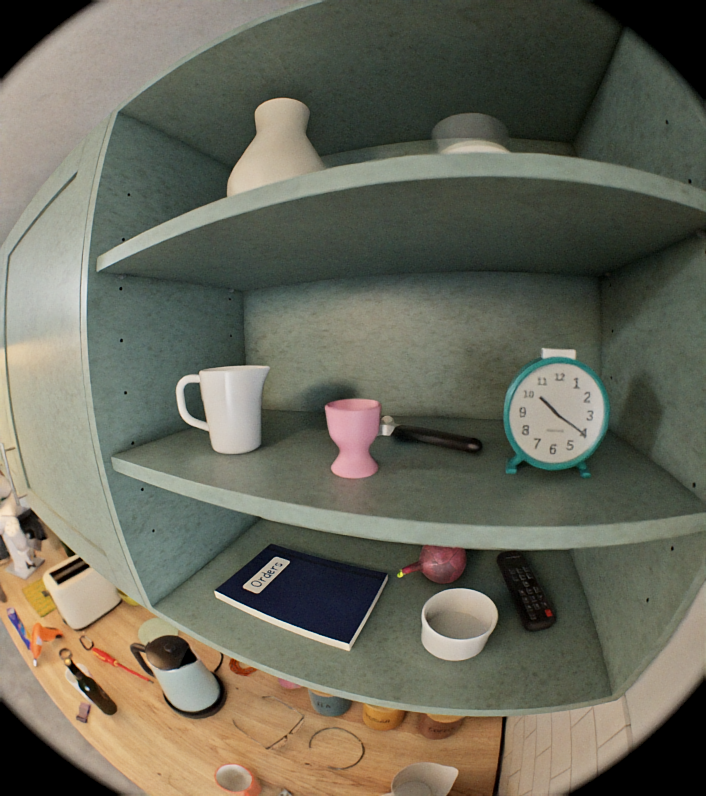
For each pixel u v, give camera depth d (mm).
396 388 497
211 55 197
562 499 200
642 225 159
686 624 110
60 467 391
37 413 406
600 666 188
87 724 294
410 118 355
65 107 303
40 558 899
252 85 267
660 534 137
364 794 279
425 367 477
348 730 476
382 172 173
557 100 239
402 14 156
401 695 231
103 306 302
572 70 172
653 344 234
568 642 246
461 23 155
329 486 261
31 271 369
